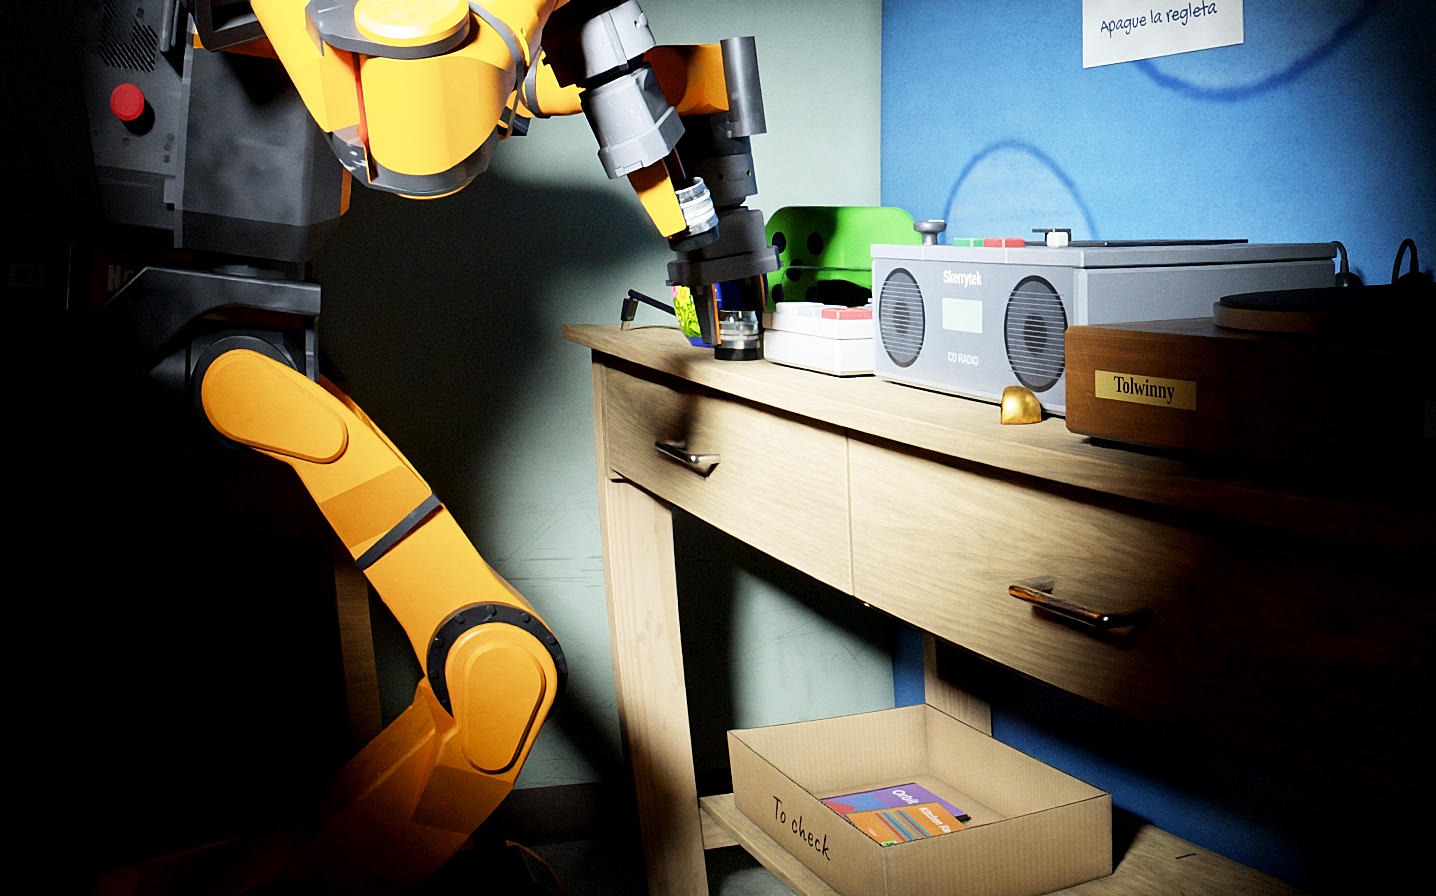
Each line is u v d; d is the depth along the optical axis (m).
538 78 1.376
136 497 1.203
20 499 1.136
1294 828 1.392
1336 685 0.656
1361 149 1.449
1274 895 1.331
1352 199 1.452
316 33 0.794
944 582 0.954
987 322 1.028
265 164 1.038
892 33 2.257
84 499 1.171
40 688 1.328
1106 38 1.804
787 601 2.030
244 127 1.026
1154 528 0.781
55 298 1.321
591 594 1.839
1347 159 1.464
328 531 1.334
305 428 1.037
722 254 1.316
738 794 1.539
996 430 0.900
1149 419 0.775
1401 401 0.634
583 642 1.814
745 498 1.240
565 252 1.913
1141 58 1.745
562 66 1.049
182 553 1.477
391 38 0.779
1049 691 1.780
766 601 2.009
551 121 1.929
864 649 2.094
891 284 1.157
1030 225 1.906
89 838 1.328
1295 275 1.044
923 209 2.134
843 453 1.087
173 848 1.202
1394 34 1.428
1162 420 0.766
